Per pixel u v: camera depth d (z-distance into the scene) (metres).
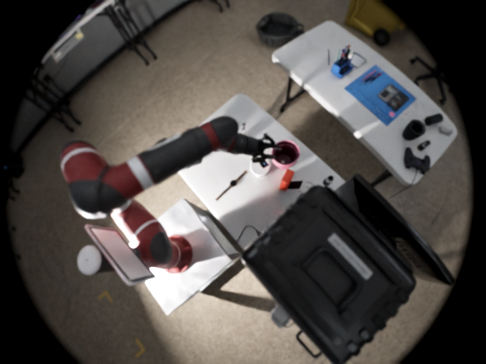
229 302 1.545
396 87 1.169
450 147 1.623
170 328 1.540
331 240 0.522
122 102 2.208
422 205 1.540
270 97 1.975
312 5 2.283
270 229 0.549
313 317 0.475
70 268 1.773
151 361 1.483
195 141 0.538
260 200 1.093
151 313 1.587
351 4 1.874
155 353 1.498
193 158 0.547
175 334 1.524
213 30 2.337
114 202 0.457
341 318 0.471
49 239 1.883
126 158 1.999
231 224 1.079
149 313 1.589
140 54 2.214
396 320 1.349
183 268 1.081
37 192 2.059
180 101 2.098
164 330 1.541
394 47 1.982
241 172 1.148
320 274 0.505
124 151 2.025
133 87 2.247
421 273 0.655
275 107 1.939
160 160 0.495
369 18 1.871
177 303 1.046
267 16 2.085
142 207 0.849
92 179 0.438
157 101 2.139
